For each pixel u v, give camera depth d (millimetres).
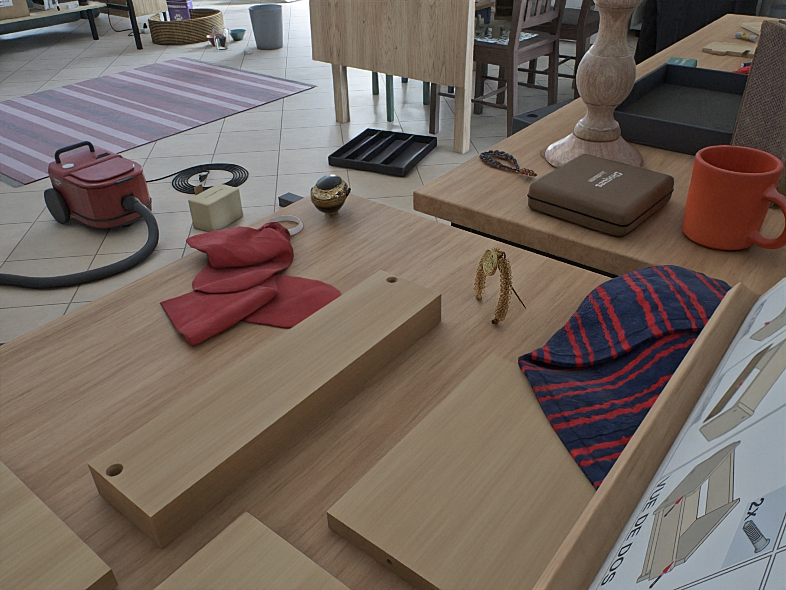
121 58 4767
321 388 485
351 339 530
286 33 5370
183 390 528
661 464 285
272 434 456
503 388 499
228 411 463
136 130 3415
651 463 285
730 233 680
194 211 2422
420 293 585
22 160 3090
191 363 556
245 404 468
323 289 641
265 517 423
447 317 605
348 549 401
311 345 524
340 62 3158
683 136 917
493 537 389
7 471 440
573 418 465
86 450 475
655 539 223
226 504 432
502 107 2979
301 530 414
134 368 552
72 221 2548
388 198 2663
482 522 398
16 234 2465
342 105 3393
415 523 398
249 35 5335
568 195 742
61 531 399
